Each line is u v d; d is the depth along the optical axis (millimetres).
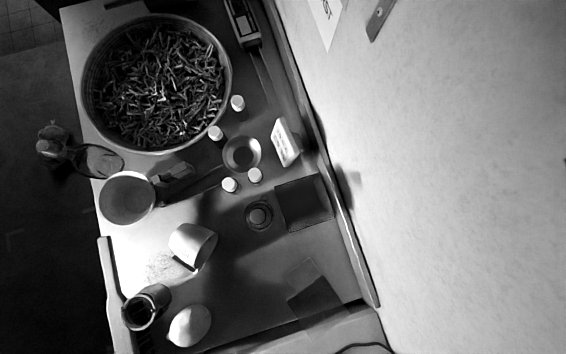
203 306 526
